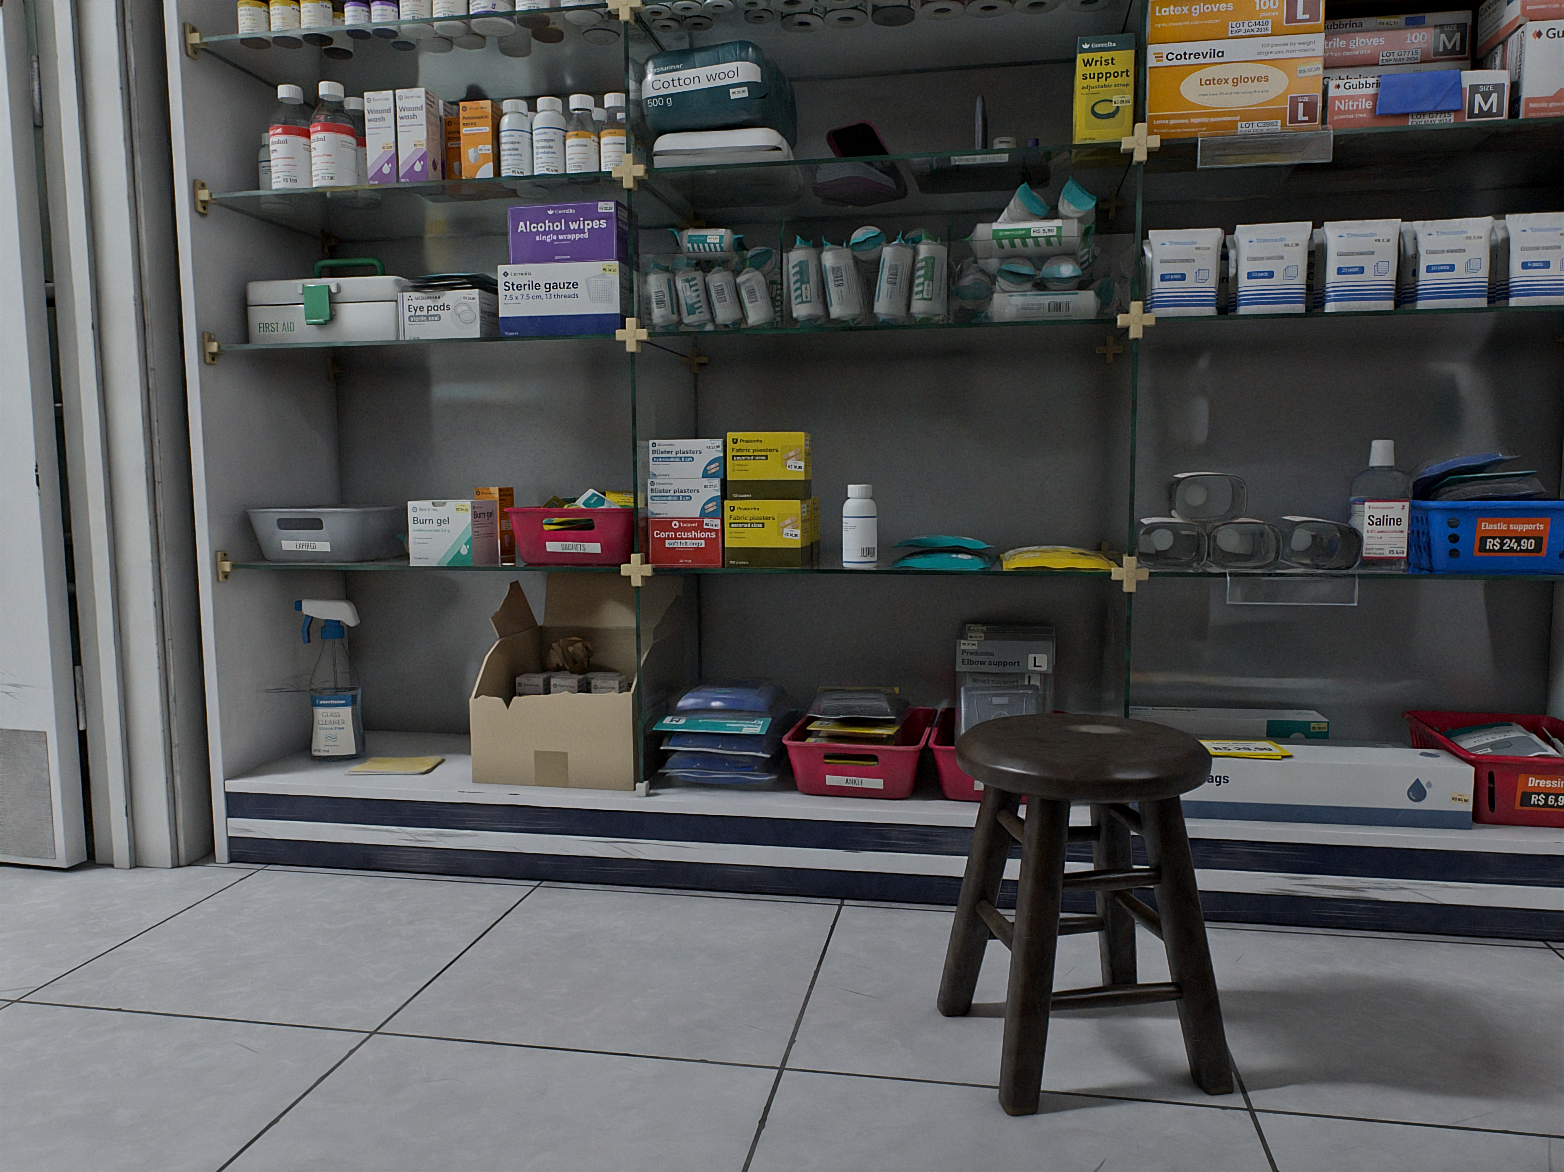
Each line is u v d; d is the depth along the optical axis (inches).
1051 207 64.53
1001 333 60.19
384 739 72.94
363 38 59.97
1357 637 64.00
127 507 61.08
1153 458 64.96
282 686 68.39
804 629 69.63
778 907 56.77
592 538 59.84
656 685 63.97
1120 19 62.86
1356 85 50.84
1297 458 63.59
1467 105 50.09
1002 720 44.34
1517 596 62.31
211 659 62.56
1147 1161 35.64
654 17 57.45
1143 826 40.36
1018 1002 38.46
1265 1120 37.85
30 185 59.28
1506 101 49.80
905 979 48.59
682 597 70.81
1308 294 55.39
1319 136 52.47
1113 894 44.95
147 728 62.28
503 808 60.52
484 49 69.44
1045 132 64.17
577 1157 36.05
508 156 58.30
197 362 60.85
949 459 67.01
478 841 60.90
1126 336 64.53
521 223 58.90
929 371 66.69
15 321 59.31
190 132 60.05
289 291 62.87
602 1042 43.36
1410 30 54.35
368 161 59.74
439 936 53.46
